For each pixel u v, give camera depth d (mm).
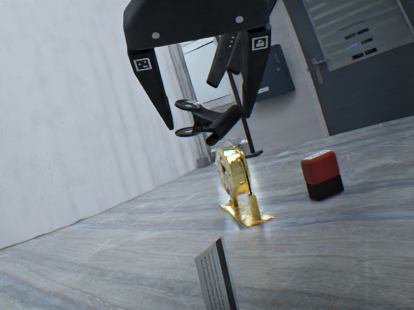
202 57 3090
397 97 1744
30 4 1083
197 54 3131
